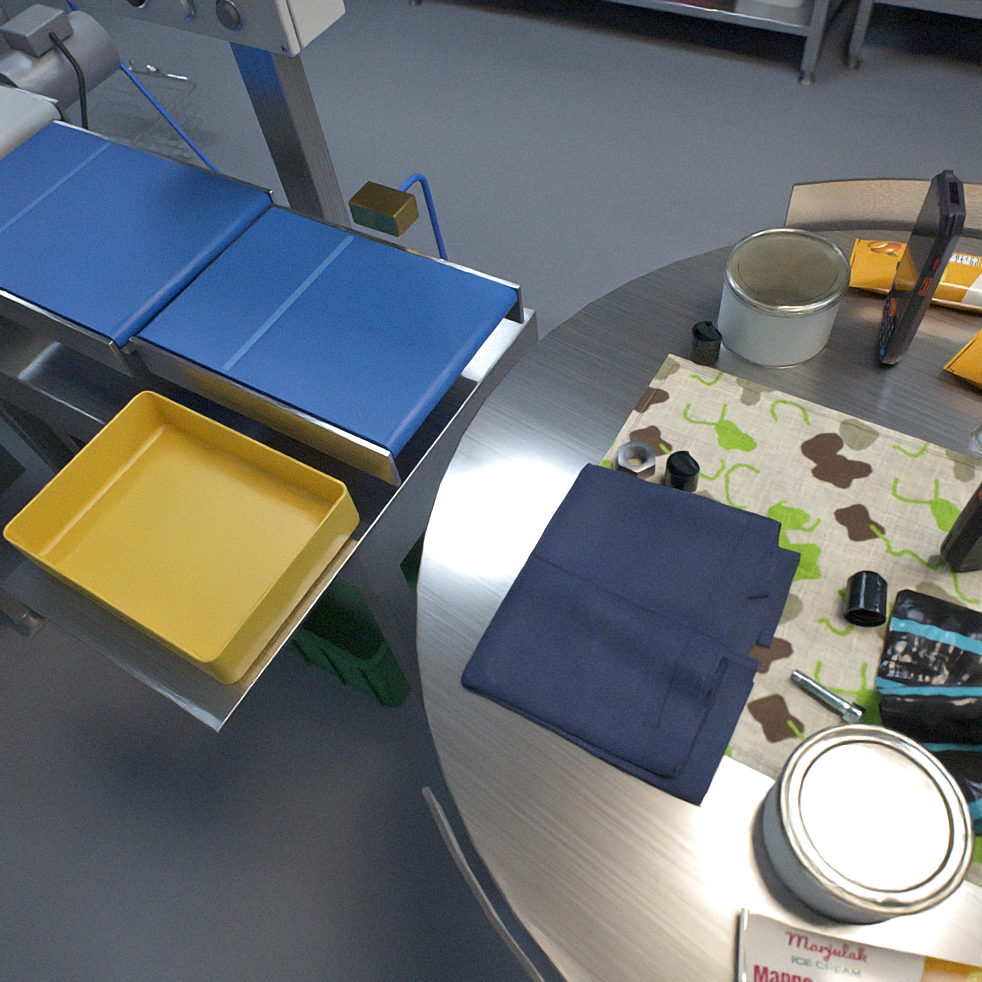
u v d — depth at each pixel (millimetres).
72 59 1135
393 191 834
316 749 1410
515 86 2439
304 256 847
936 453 672
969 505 558
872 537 637
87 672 1539
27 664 1563
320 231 866
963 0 2044
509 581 653
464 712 599
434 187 2219
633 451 694
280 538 765
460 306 781
